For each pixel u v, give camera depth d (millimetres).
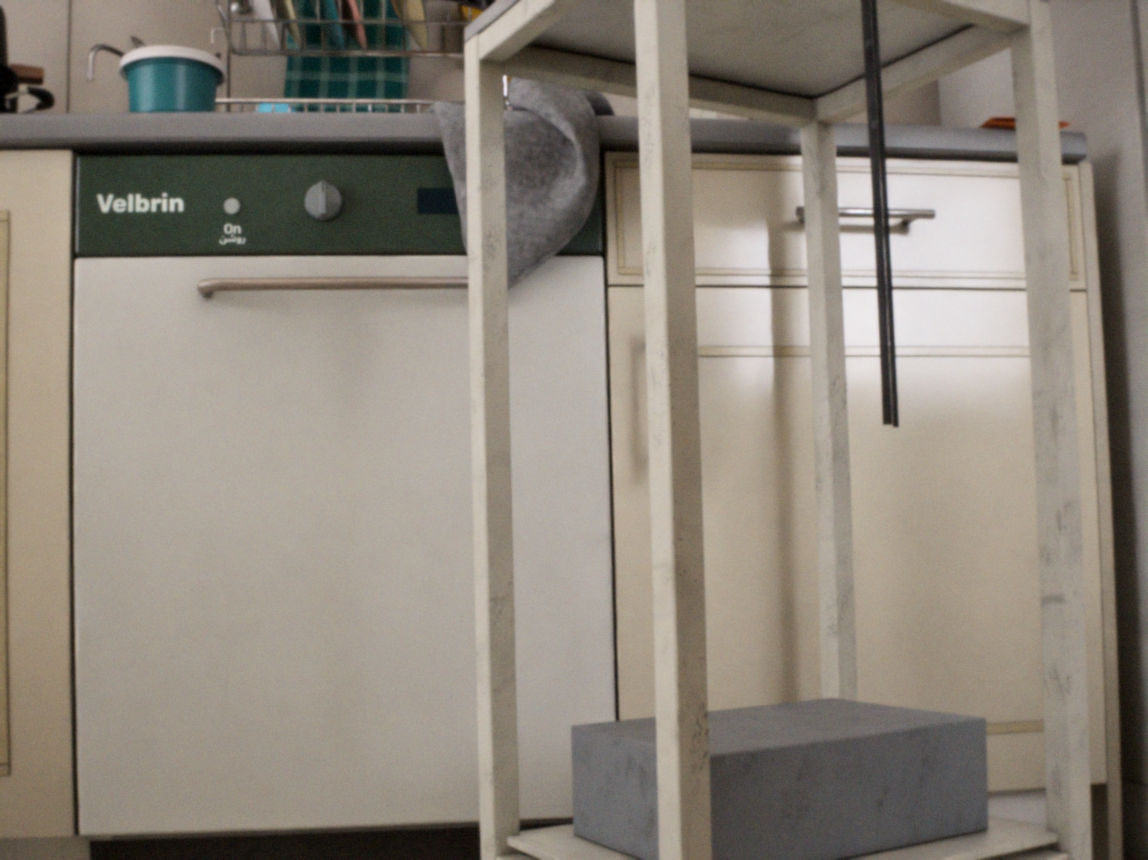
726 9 1159
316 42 1953
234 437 1395
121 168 1396
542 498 1433
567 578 1431
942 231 1511
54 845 1416
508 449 1192
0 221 1375
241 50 1828
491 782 1164
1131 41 1525
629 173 1467
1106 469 1522
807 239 1412
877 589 1475
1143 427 1528
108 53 1974
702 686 912
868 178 1503
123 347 1386
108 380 1382
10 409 1367
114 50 1866
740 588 1455
